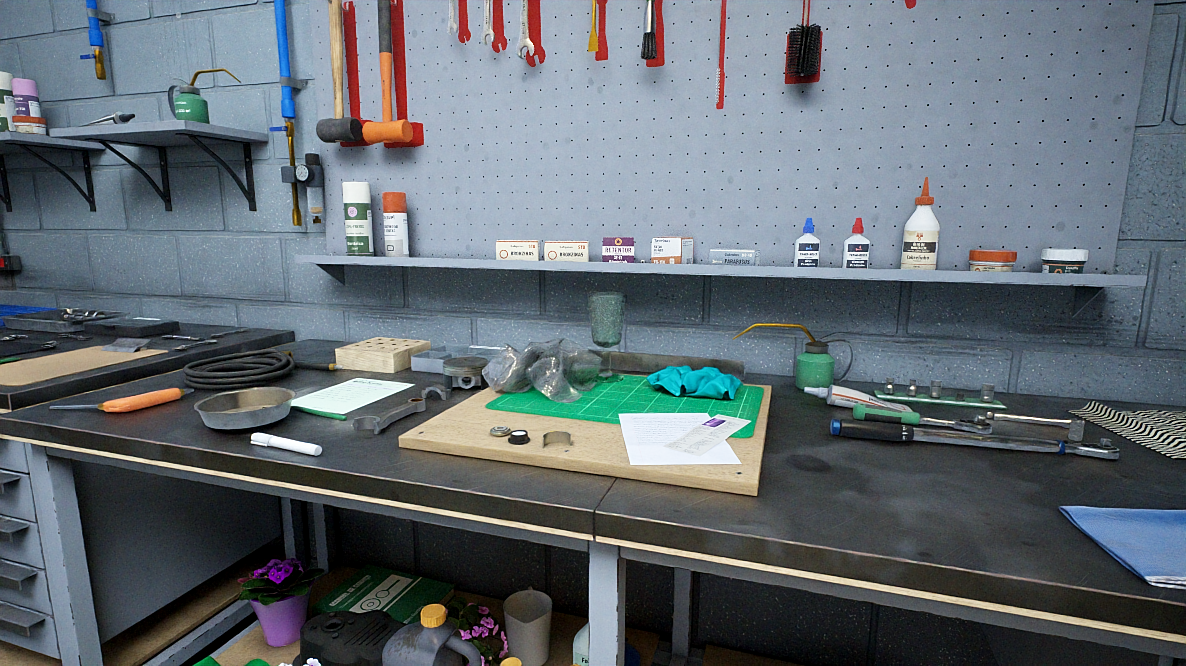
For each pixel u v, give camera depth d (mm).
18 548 1290
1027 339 1209
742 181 1309
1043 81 1115
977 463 870
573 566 1629
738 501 752
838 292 1306
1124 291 1146
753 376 1351
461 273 1587
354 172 1613
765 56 1254
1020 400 1175
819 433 992
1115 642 612
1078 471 843
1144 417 1069
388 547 1820
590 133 1396
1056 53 1102
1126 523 686
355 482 836
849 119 1225
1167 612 558
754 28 1252
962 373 1256
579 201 1431
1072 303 1176
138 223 1920
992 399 1144
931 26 1155
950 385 1267
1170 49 1068
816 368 1218
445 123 1506
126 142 1727
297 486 874
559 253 1379
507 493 773
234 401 1071
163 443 946
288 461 874
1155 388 1157
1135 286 1026
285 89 1601
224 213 1807
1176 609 555
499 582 1714
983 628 1134
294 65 1640
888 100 1198
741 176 1308
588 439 912
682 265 1260
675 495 768
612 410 1042
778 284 1342
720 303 1389
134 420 1051
